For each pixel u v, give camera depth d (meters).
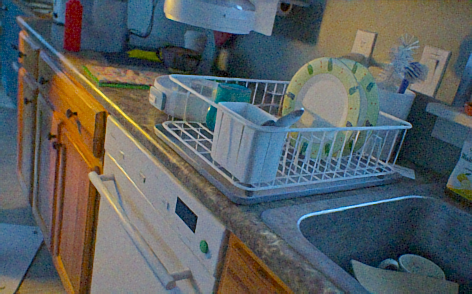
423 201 0.907
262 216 0.681
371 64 1.221
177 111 1.038
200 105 1.031
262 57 1.601
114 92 1.168
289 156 0.970
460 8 1.020
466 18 1.010
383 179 0.908
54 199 1.630
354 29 1.263
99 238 1.281
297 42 1.452
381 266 0.875
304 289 0.561
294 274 0.577
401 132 1.095
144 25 2.403
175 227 0.883
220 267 0.770
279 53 1.526
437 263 0.913
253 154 0.697
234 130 0.727
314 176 0.821
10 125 3.138
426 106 1.096
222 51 1.637
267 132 0.680
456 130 1.026
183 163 0.824
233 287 0.701
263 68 1.599
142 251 0.881
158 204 0.942
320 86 0.911
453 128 1.031
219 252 0.757
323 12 1.355
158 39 2.212
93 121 1.220
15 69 3.049
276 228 0.652
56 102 1.529
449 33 1.042
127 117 1.020
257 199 0.715
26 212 2.175
